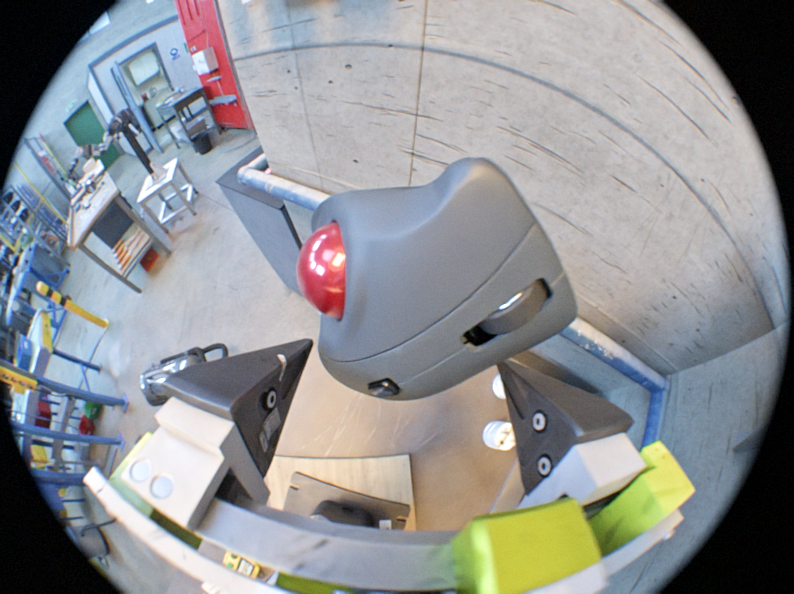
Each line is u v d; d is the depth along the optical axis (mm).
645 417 238
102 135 2224
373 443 320
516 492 271
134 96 2320
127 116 779
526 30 83
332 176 336
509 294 52
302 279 70
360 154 275
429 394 75
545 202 199
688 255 116
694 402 144
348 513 242
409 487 281
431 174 250
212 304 1371
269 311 1363
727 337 102
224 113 2220
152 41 1168
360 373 77
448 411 342
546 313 54
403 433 327
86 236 752
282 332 1309
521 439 68
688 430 132
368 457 305
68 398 527
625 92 75
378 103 201
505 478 289
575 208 182
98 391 968
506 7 74
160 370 857
